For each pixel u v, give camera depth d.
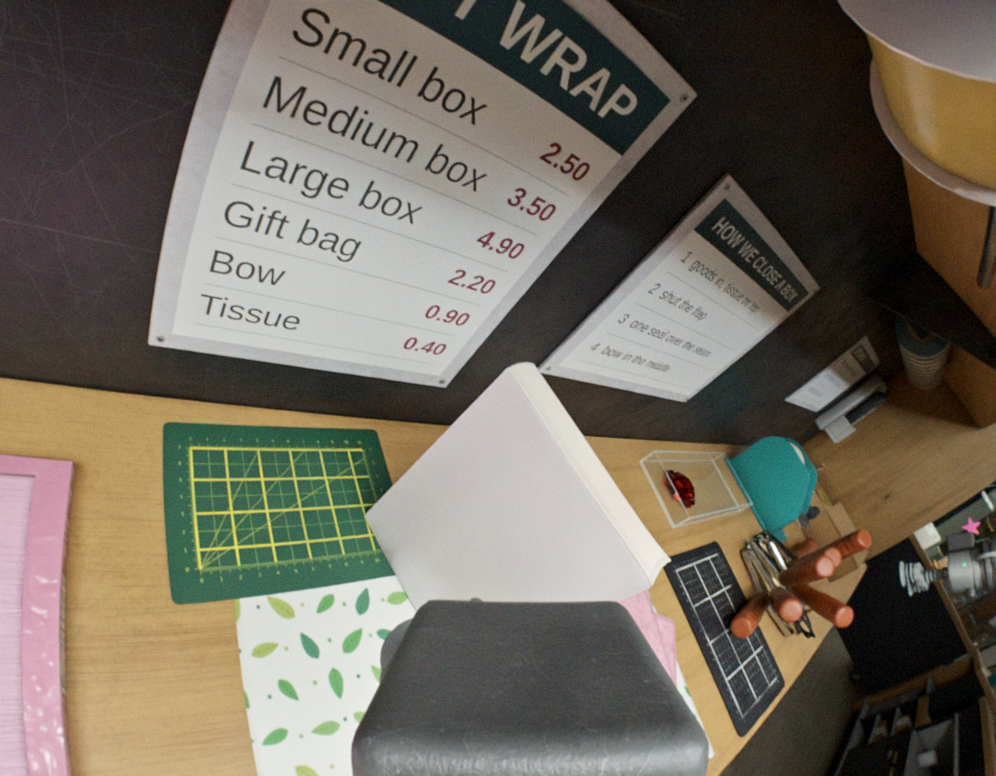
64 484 0.209
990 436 0.895
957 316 0.473
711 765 0.370
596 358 0.453
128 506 0.243
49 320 0.214
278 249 0.242
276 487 0.316
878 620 2.287
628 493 0.589
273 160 0.200
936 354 0.542
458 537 0.279
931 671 2.054
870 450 1.161
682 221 0.334
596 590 0.221
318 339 0.310
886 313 0.672
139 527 0.240
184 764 0.176
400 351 0.350
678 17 0.202
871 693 2.195
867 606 2.362
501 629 0.055
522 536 0.246
